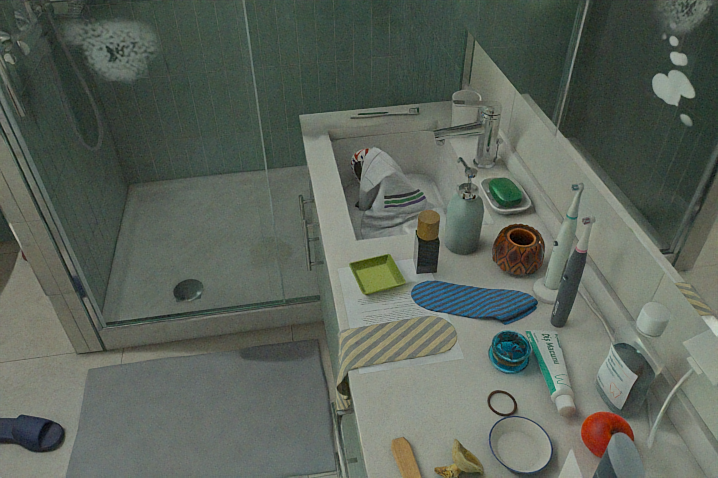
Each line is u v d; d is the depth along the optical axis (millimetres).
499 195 1255
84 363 2028
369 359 969
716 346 667
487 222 1279
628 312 977
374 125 1551
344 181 1629
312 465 1727
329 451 1760
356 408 902
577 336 1003
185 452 1765
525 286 1095
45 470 1731
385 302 1069
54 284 1837
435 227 1051
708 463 801
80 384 1962
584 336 1002
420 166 1645
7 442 1802
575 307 1053
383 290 1081
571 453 640
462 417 888
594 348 983
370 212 1443
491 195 1302
